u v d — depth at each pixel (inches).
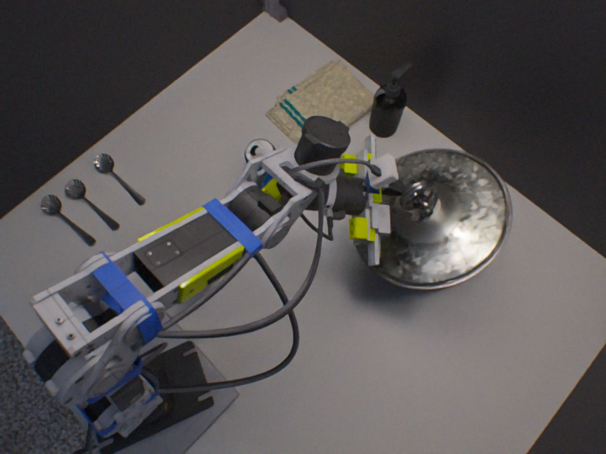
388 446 27.37
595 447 22.18
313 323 30.09
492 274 31.01
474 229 24.00
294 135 34.89
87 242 32.38
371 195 21.80
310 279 16.77
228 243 16.78
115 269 14.18
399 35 30.13
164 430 27.30
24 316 30.66
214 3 34.53
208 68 37.77
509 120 28.24
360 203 21.80
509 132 29.07
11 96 27.04
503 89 26.67
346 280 31.08
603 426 22.91
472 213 24.42
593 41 20.28
